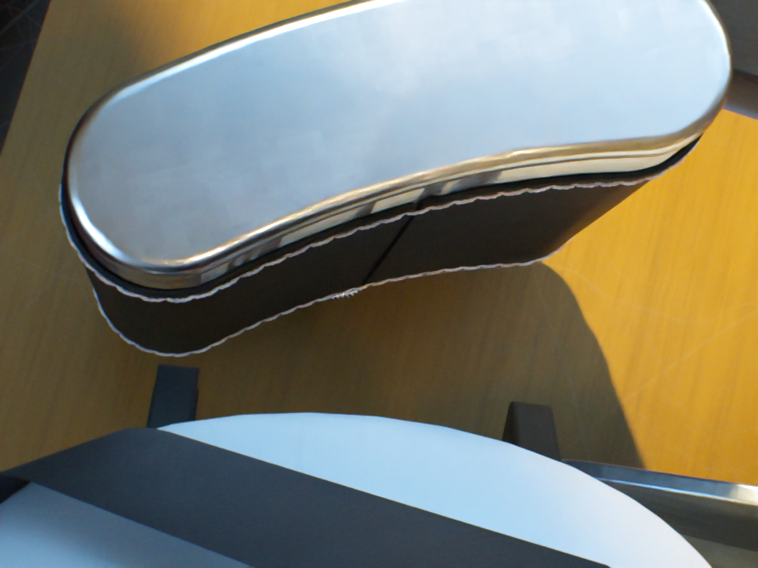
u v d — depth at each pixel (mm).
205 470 129
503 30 179
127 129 172
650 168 192
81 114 272
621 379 283
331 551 112
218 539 116
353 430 142
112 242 170
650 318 285
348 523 117
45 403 264
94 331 267
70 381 265
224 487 125
